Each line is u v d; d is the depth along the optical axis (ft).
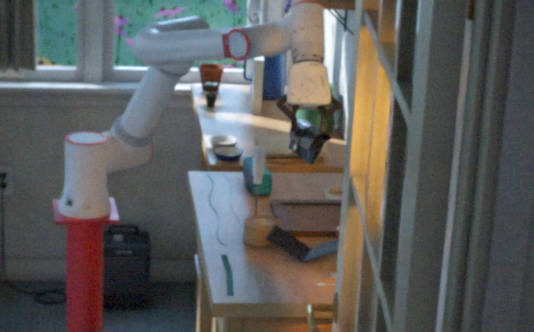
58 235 17.446
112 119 17.054
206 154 14.406
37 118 16.936
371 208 8.322
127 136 13.060
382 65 8.048
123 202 17.410
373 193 8.292
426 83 6.041
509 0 5.517
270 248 11.999
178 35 11.742
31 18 16.312
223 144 14.407
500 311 5.907
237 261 11.690
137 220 17.508
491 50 5.652
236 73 17.228
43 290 17.332
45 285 17.479
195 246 17.711
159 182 17.384
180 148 17.276
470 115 5.822
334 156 14.449
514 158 5.692
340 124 15.247
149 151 13.358
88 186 12.937
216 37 11.402
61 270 17.564
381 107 8.127
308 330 11.197
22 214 17.302
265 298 11.014
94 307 13.378
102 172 12.989
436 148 6.133
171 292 17.500
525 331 5.998
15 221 17.320
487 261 5.869
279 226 12.055
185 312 16.967
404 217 6.542
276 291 11.153
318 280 11.405
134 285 16.883
